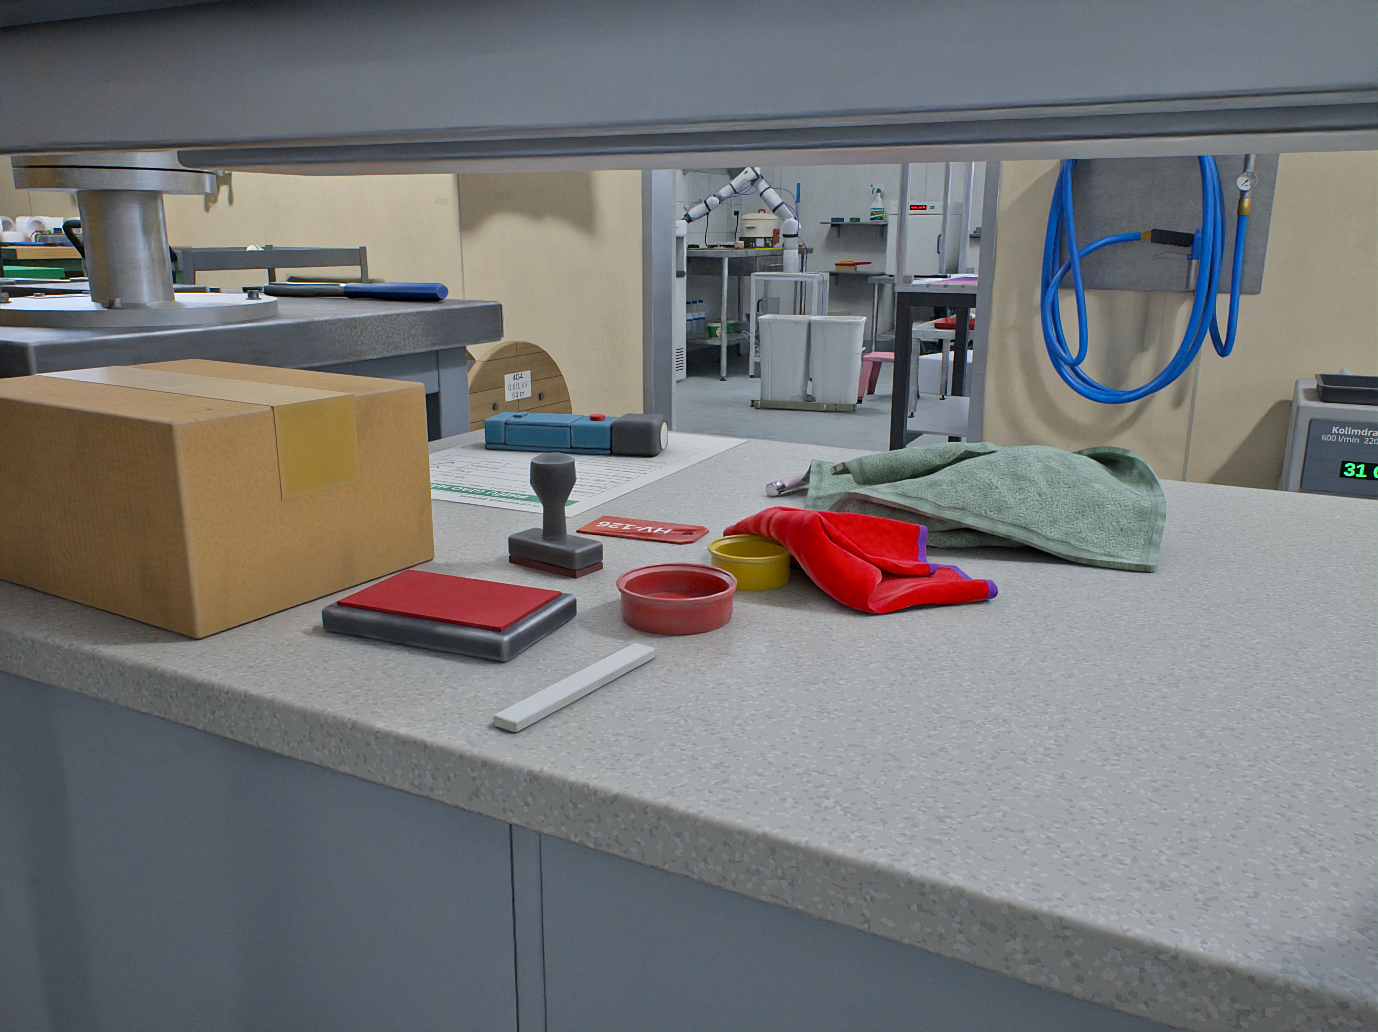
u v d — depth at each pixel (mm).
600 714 422
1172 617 531
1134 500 638
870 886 326
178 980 546
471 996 448
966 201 4552
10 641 512
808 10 193
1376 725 417
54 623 516
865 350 8497
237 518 502
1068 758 389
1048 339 2787
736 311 8232
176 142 273
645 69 210
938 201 7540
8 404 535
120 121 280
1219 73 167
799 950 367
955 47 183
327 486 544
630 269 3495
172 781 512
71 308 798
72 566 536
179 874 525
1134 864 324
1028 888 312
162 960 548
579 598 554
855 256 8374
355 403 552
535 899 419
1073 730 411
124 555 510
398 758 408
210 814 504
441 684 449
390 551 586
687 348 7606
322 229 4058
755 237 7403
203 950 530
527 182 3602
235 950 518
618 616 528
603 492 773
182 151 290
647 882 391
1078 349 2764
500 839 421
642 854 364
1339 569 608
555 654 481
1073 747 397
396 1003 471
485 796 392
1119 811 354
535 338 3724
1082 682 454
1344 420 2270
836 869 330
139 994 565
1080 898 308
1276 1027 279
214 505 491
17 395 539
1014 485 637
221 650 484
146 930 549
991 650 488
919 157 230
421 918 452
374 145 260
